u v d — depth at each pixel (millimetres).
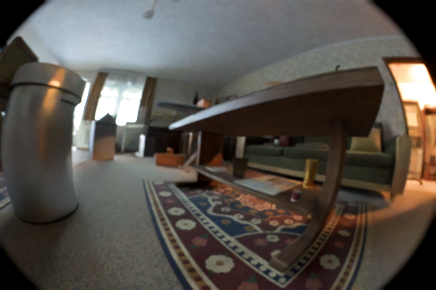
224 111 393
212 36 1607
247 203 702
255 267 220
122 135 2916
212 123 616
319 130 455
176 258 254
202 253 288
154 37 1556
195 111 1663
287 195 387
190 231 406
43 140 210
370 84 76
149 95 3053
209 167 873
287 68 1944
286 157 1287
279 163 1340
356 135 377
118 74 2600
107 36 1191
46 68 132
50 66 142
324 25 659
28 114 138
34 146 177
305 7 478
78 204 385
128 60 2222
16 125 104
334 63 1122
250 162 1719
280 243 319
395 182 286
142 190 773
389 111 564
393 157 376
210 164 1034
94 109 2443
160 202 629
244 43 1721
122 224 372
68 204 299
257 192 426
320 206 276
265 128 611
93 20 628
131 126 3264
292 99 220
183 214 534
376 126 708
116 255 207
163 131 3136
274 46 1629
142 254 246
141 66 2597
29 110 138
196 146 3095
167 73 3094
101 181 774
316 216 277
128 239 297
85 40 1042
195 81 3619
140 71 2832
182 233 387
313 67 1479
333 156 270
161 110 3439
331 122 275
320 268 146
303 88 182
